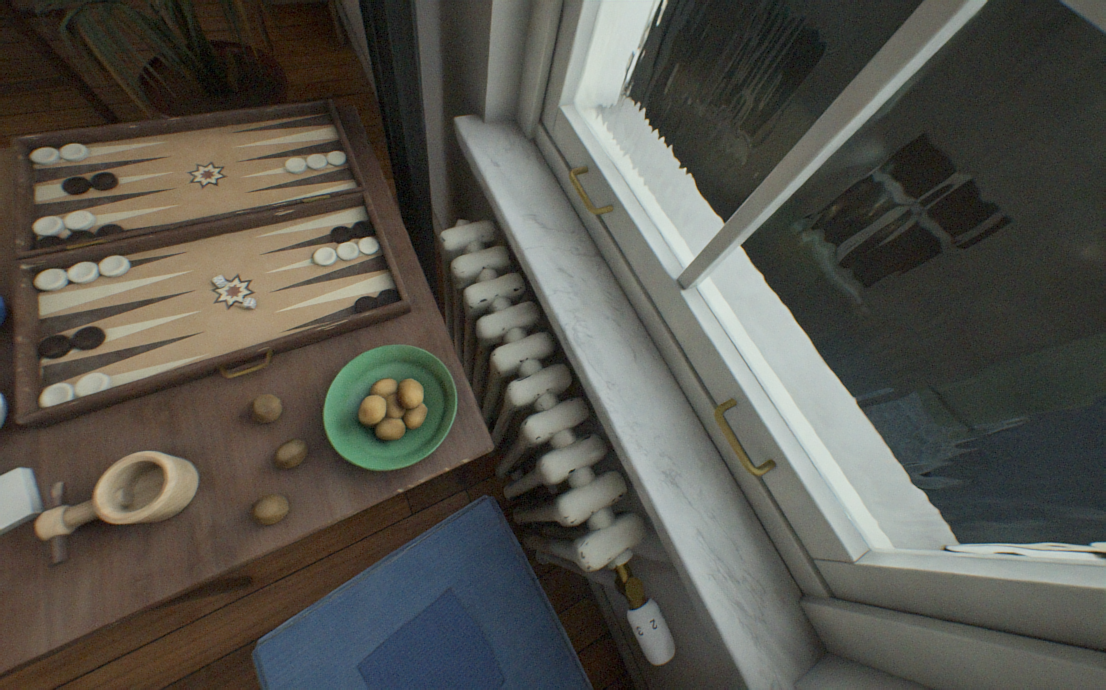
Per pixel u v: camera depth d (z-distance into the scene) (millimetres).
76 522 437
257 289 610
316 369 585
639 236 568
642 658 918
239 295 601
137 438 508
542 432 591
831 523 435
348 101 1710
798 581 495
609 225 625
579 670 648
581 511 554
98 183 626
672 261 551
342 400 549
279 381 568
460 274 685
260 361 575
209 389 547
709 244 470
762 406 481
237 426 534
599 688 1022
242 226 639
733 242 441
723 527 507
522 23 606
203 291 593
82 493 474
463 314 830
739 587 481
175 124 689
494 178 682
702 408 554
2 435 483
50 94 1448
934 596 358
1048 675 283
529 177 698
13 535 447
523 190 683
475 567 677
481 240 726
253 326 585
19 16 1094
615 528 555
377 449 540
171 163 673
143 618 917
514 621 655
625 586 543
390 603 634
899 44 269
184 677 891
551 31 576
